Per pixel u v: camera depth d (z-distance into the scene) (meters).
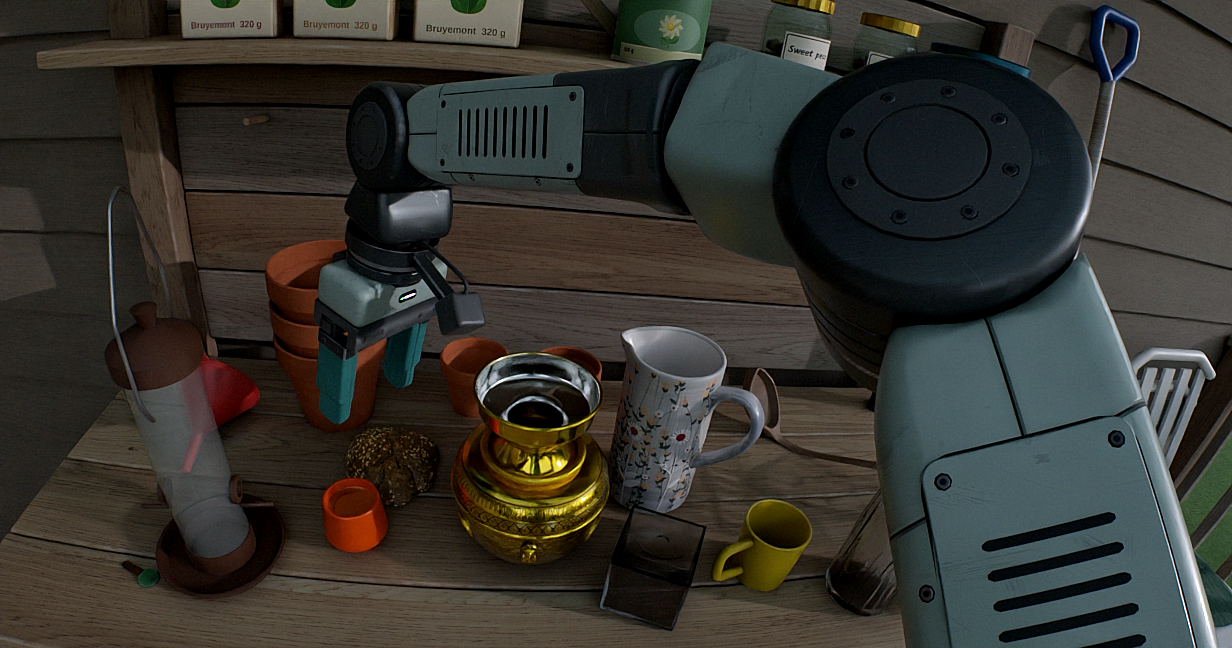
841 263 0.158
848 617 0.564
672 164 0.225
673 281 0.880
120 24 0.557
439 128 0.323
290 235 0.769
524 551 0.523
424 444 0.682
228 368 0.632
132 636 0.414
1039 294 0.136
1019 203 0.140
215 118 0.674
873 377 0.206
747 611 0.564
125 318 0.828
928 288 0.143
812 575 0.614
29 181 0.687
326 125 0.704
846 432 0.856
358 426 0.723
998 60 0.614
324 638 0.467
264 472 0.625
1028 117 0.148
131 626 0.422
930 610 0.119
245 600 0.480
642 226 0.831
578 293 0.871
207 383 0.620
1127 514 0.105
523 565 0.583
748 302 0.922
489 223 0.801
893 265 0.150
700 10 0.578
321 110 0.693
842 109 0.180
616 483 0.668
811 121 0.183
